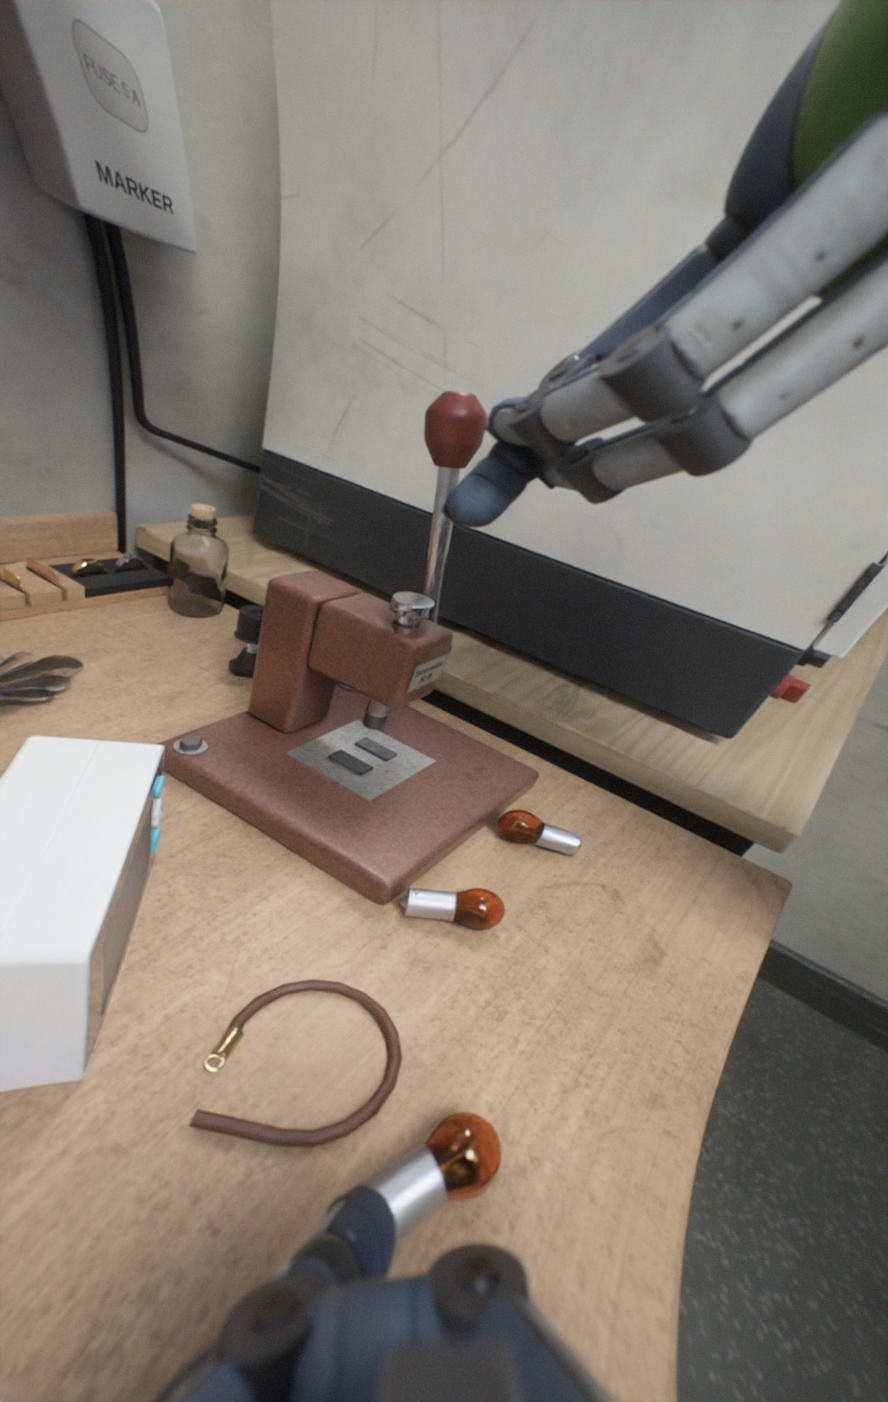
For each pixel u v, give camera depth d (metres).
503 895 0.356
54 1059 0.229
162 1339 0.210
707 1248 0.927
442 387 0.493
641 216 0.397
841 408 0.381
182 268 0.571
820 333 0.165
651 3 0.381
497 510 0.224
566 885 0.372
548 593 0.518
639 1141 0.266
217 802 0.366
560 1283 0.232
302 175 0.488
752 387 0.170
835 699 0.633
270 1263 0.220
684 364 0.164
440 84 0.430
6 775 0.247
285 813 0.348
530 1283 0.230
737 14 0.368
